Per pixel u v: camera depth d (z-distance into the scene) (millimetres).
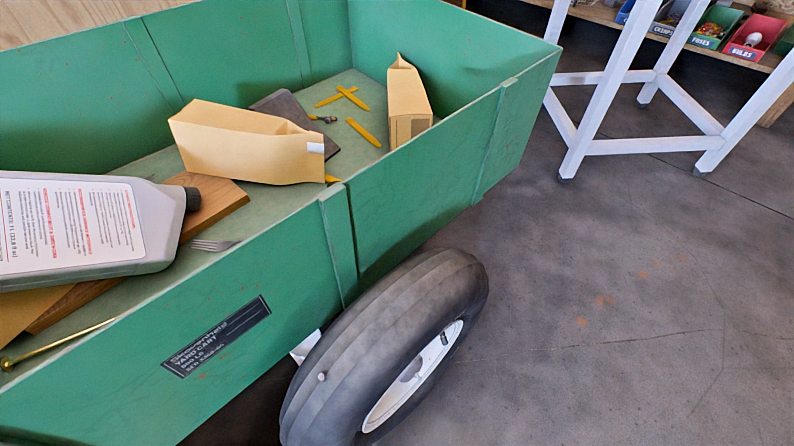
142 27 588
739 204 1003
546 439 646
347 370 383
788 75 824
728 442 639
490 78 660
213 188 634
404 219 488
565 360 735
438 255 478
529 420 666
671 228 952
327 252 396
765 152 1144
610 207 1004
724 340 757
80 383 259
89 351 249
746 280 848
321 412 388
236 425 668
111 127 640
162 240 503
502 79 642
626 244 921
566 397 690
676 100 1138
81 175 466
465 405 684
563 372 720
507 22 1827
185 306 290
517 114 559
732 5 1467
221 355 366
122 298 516
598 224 965
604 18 1403
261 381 718
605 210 997
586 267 878
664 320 787
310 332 483
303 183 673
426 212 528
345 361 387
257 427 666
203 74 699
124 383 291
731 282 845
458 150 483
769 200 1011
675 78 1446
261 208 631
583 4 1499
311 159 636
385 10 759
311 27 804
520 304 818
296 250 353
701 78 1443
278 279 360
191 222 583
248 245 301
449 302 438
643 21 714
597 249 912
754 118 915
